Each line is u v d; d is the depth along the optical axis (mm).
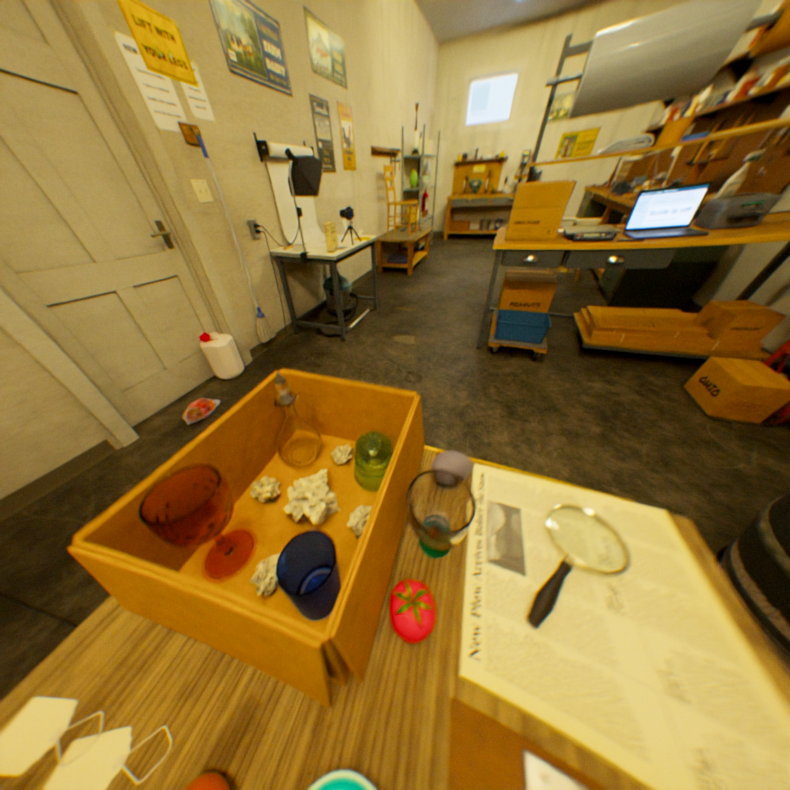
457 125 6307
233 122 2101
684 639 353
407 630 332
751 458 1626
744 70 3512
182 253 1998
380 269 4823
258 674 339
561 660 334
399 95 4539
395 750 298
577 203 6348
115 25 1553
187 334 2138
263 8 2241
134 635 375
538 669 328
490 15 5068
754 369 1834
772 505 1051
